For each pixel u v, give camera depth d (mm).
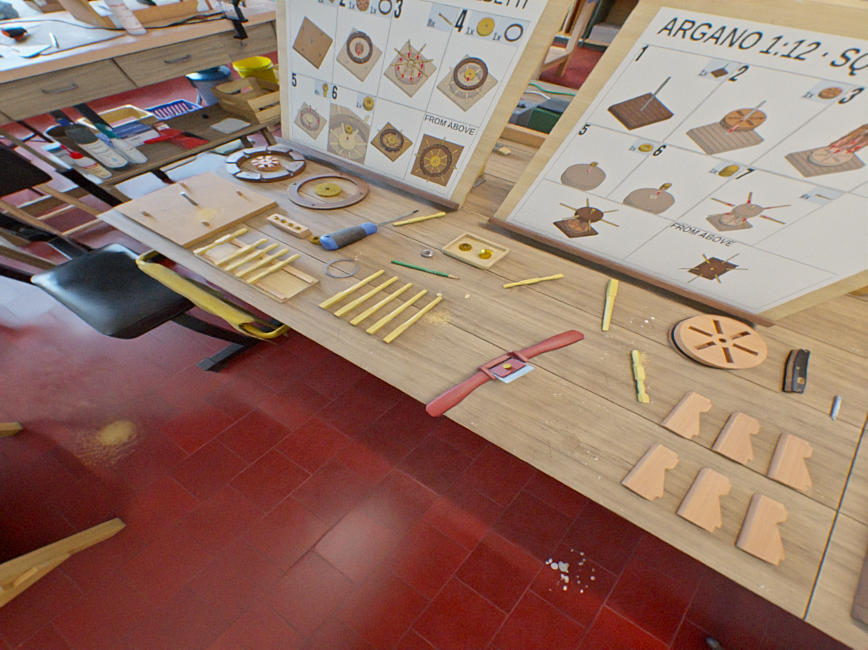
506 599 818
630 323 410
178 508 913
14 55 870
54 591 812
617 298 432
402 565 852
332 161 558
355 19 399
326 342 388
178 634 773
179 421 1044
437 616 798
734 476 315
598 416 345
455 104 408
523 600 817
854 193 289
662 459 316
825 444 333
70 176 915
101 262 802
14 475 952
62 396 1083
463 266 458
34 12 1111
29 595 807
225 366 1140
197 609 798
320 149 570
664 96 309
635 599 822
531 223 464
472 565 854
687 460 322
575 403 352
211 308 474
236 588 821
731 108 292
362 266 455
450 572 845
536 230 467
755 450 329
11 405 1064
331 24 418
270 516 907
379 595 818
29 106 925
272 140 1621
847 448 331
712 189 337
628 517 295
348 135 520
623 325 409
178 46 1043
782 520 289
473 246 475
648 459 315
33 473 956
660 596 826
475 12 337
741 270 373
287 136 589
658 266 416
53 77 913
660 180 354
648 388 363
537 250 478
